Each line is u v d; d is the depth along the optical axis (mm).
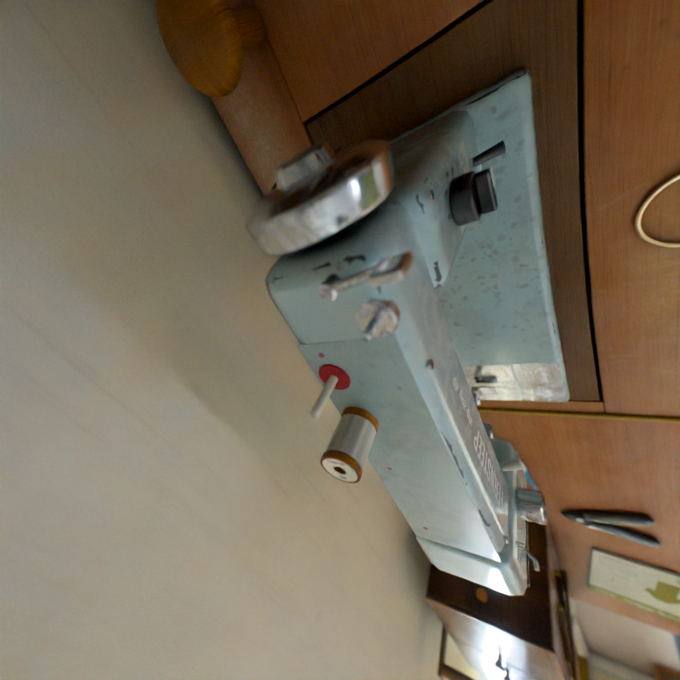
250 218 187
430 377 212
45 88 314
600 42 281
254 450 444
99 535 311
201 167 421
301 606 494
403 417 231
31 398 282
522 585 330
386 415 238
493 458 307
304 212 162
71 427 299
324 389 221
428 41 589
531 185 326
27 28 311
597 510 623
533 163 316
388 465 282
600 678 2799
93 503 308
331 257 177
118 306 333
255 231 181
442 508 291
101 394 316
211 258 417
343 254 172
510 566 311
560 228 362
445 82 325
